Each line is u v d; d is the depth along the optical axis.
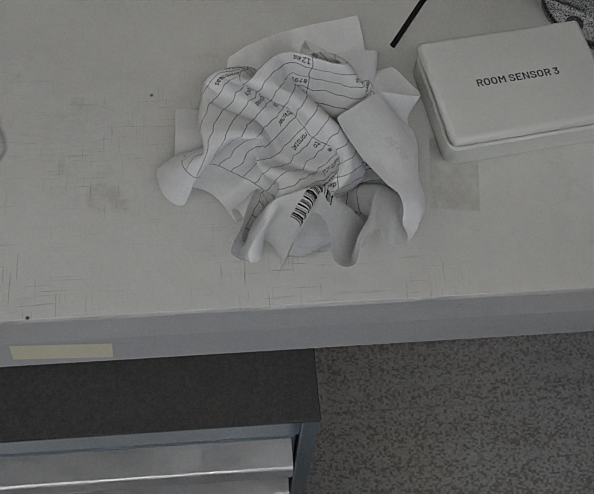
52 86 0.509
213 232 0.472
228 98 0.467
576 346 1.434
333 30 0.525
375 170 0.448
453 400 1.385
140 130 0.499
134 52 0.522
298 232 0.433
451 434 1.361
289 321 0.470
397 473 1.331
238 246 0.453
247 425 0.695
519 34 0.510
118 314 0.450
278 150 0.471
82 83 0.511
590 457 1.355
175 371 0.711
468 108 0.486
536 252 0.476
